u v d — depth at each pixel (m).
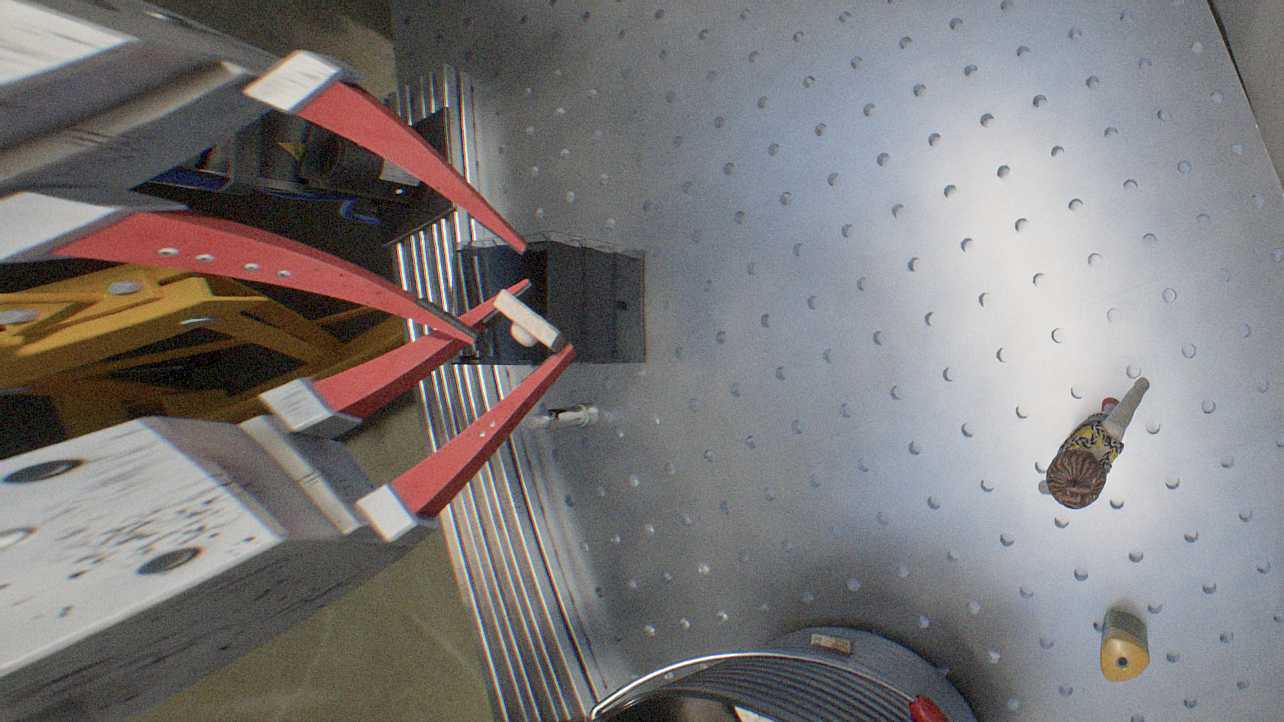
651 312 0.594
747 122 0.612
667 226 0.602
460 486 0.221
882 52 0.618
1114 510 0.572
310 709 1.242
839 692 0.411
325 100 0.196
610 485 0.575
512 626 0.522
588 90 0.620
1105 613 0.562
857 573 0.567
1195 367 0.584
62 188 0.179
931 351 0.588
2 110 0.164
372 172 0.504
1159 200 0.600
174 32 0.183
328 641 1.258
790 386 0.585
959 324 0.590
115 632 0.165
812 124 0.611
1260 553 0.566
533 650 0.516
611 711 0.327
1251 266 0.593
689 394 0.585
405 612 1.263
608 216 0.604
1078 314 0.590
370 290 0.213
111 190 0.185
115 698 0.179
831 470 0.577
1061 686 0.566
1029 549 0.569
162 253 0.185
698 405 0.596
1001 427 0.580
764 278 0.596
